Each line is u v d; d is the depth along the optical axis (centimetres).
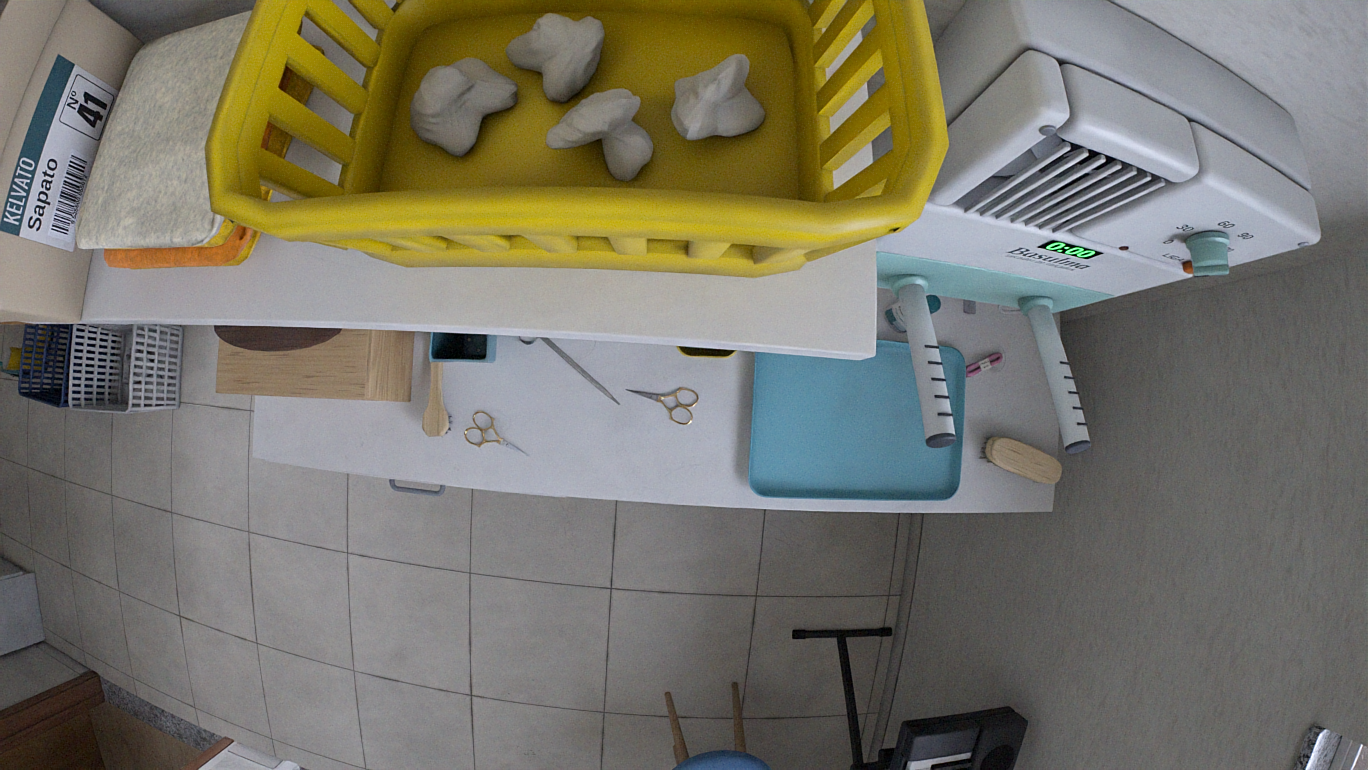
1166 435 62.8
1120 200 23.0
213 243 18.1
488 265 20.9
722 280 21.0
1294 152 17.4
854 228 12.0
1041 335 43.5
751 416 76.8
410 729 153.0
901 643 147.5
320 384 62.9
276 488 156.2
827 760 152.3
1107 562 72.9
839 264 21.1
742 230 12.3
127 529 155.5
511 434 76.8
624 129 19.2
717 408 76.8
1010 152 21.5
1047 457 71.6
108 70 18.5
